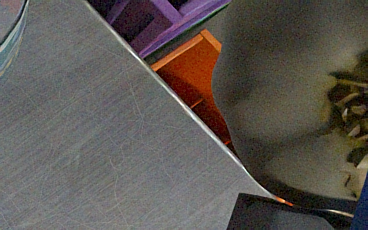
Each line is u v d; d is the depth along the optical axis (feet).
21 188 0.916
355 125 0.253
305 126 0.263
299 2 0.245
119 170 0.956
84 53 0.963
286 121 0.265
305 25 0.244
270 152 0.274
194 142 0.991
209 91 3.364
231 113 0.278
